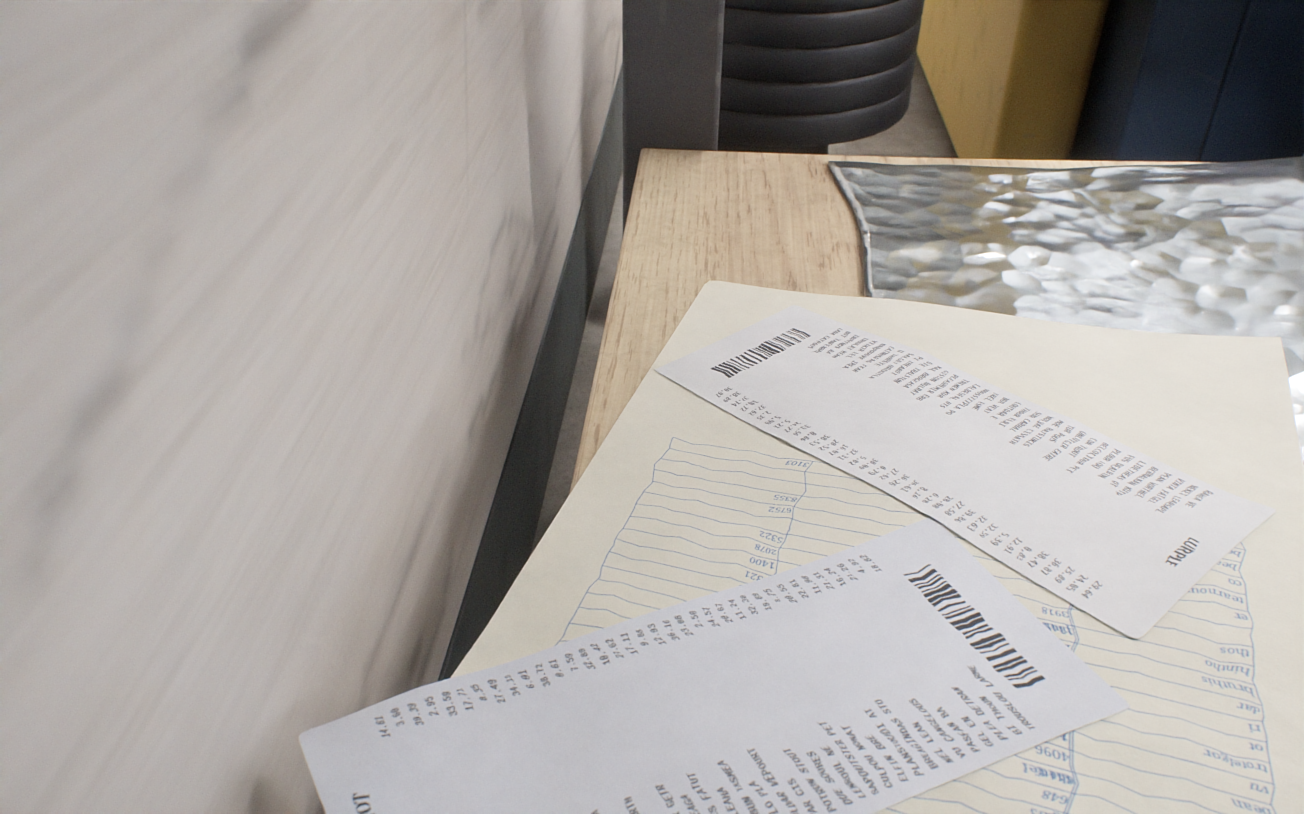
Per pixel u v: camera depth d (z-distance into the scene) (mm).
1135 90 886
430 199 418
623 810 263
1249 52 869
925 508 352
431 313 426
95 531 204
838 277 493
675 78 598
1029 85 966
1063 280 487
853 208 549
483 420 533
